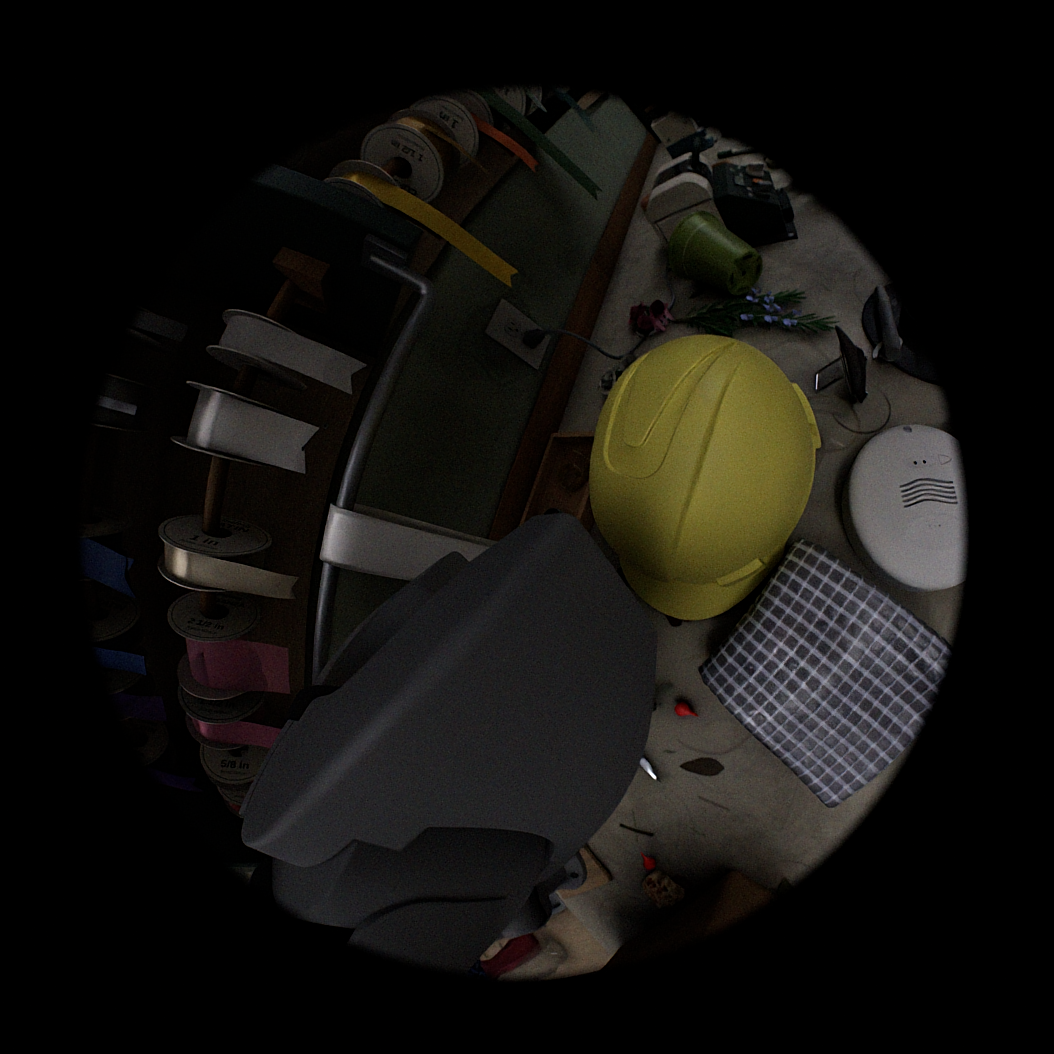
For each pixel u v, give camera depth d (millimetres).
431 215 130
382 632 87
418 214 124
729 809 139
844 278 108
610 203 395
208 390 94
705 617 224
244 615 164
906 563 78
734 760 160
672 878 134
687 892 113
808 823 80
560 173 302
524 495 485
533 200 308
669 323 325
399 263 111
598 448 192
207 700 125
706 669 174
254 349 103
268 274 113
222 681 130
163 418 137
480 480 437
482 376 386
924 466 67
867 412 120
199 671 118
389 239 95
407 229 95
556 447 453
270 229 69
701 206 189
